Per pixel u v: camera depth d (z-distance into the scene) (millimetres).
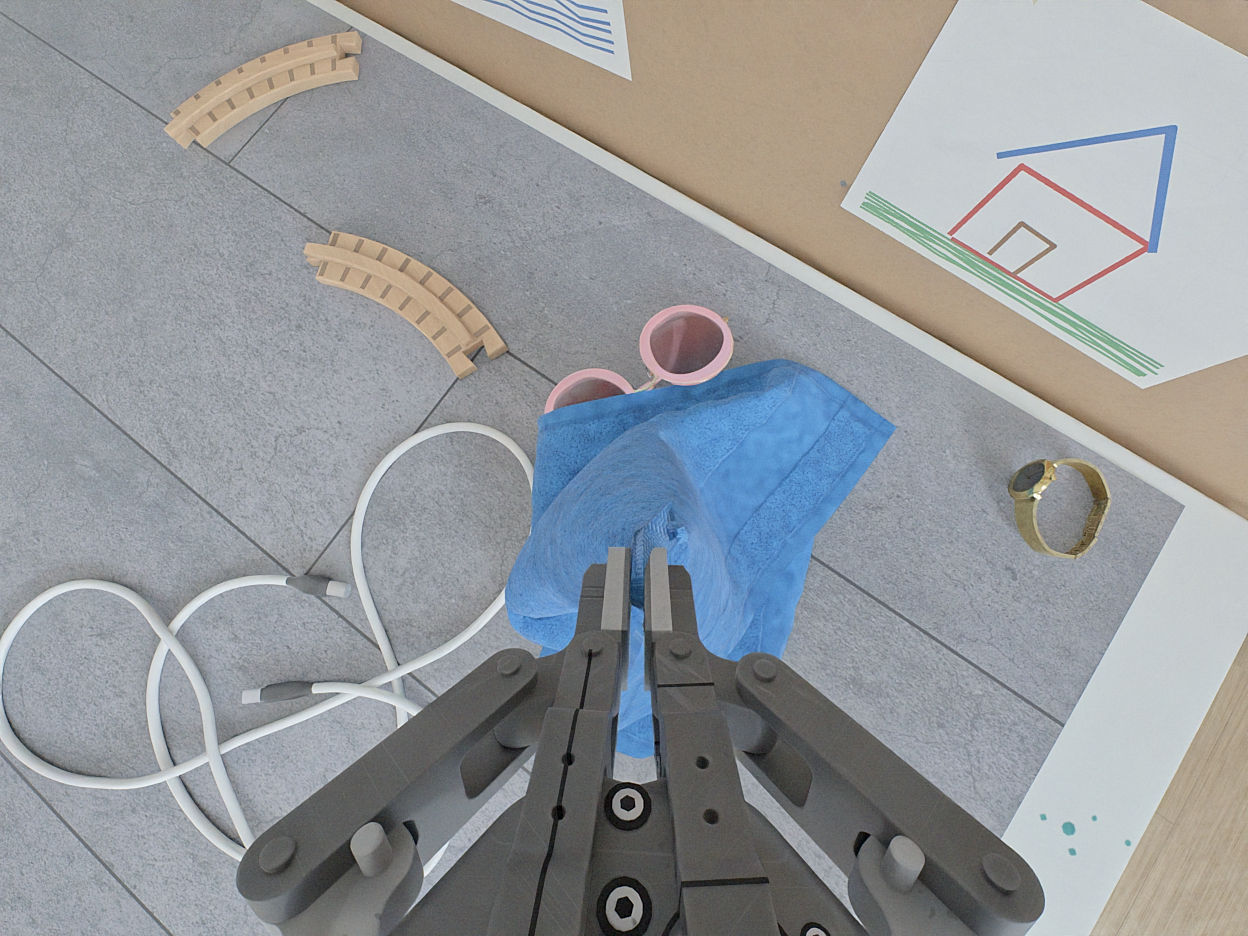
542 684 116
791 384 325
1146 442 333
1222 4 161
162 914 311
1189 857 768
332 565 345
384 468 350
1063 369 325
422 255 383
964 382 339
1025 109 218
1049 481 296
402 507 349
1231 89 175
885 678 309
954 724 302
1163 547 314
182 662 330
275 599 343
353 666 331
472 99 407
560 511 245
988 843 82
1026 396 336
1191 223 216
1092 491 318
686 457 314
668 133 360
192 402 374
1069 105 208
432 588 337
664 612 130
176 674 338
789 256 366
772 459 325
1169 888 762
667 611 131
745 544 314
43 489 369
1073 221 245
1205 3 163
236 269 392
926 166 267
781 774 112
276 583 336
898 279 346
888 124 260
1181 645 303
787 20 247
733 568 301
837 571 322
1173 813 780
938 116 242
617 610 131
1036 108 215
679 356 336
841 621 317
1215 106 181
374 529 347
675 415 321
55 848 323
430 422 359
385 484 352
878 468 332
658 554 152
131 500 363
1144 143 203
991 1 195
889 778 91
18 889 319
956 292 325
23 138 432
